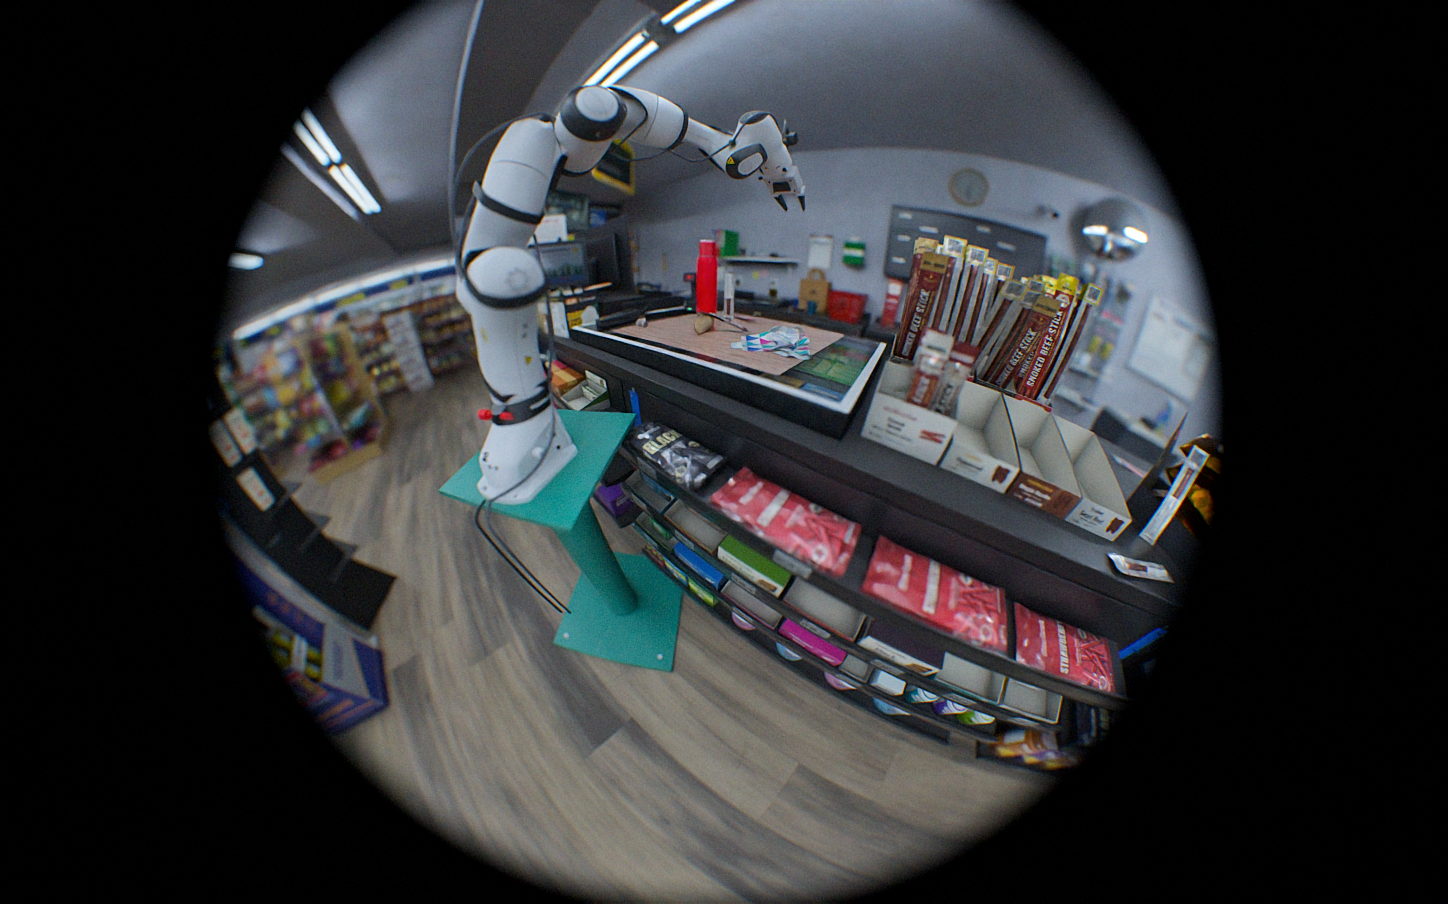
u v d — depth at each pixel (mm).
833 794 293
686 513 641
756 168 500
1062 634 132
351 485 1064
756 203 2221
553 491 392
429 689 381
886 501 350
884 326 1830
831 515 399
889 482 324
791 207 2039
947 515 275
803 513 404
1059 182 586
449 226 2421
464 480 382
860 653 329
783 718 547
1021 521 223
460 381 3019
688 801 308
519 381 368
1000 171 856
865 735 445
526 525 1202
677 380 610
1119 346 649
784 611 424
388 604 571
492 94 452
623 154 1477
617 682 640
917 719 336
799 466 435
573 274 1150
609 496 936
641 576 1034
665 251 3236
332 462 1029
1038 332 267
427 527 1021
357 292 3235
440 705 353
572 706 531
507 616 763
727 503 430
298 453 727
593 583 696
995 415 383
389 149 537
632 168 1642
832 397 539
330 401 1004
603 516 1328
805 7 328
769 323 1020
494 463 351
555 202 1261
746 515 408
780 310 2139
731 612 703
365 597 477
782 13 377
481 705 426
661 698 609
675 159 2003
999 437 342
